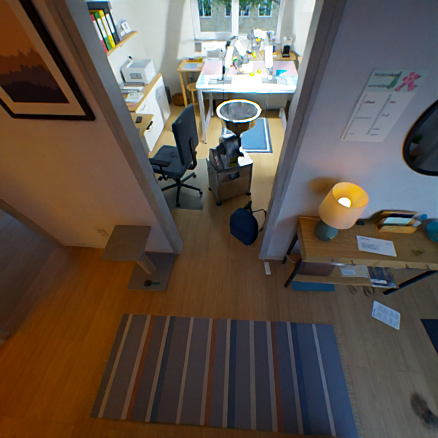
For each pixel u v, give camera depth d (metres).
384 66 0.736
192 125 2.027
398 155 1.022
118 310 1.839
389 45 0.689
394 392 1.472
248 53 3.494
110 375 1.556
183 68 3.464
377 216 1.383
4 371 1.586
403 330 1.706
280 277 1.996
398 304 1.829
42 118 0.988
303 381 1.514
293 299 1.870
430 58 0.708
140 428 1.384
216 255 2.150
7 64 0.814
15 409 1.453
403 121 0.887
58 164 1.261
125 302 1.880
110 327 1.757
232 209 2.522
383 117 0.875
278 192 1.294
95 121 1.004
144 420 1.403
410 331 1.700
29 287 1.979
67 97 0.902
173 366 1.582
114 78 0.928
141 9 3.322
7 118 1.030
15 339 1.715
